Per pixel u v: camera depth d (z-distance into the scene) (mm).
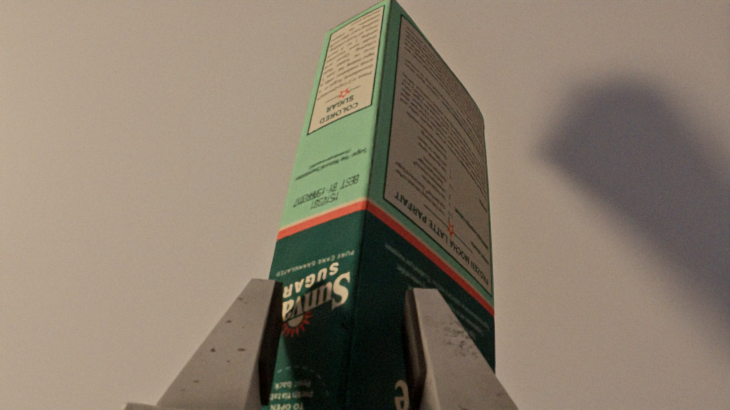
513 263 356
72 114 322
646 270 365
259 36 326
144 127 328
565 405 374
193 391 96
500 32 337
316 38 329
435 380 107
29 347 339
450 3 332
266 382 114
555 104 345
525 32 338
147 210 335
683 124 354
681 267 367
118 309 341
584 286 363
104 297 339
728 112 355
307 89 333
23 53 314
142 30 320
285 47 328
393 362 143
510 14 335
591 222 357
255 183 338
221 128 332
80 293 338
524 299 360
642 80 347
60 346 341
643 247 363
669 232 363
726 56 350
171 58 324
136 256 338
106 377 346
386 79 190
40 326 338
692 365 380
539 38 339
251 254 343
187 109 329
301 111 334
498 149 346
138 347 345
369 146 168
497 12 335
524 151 347
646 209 359
